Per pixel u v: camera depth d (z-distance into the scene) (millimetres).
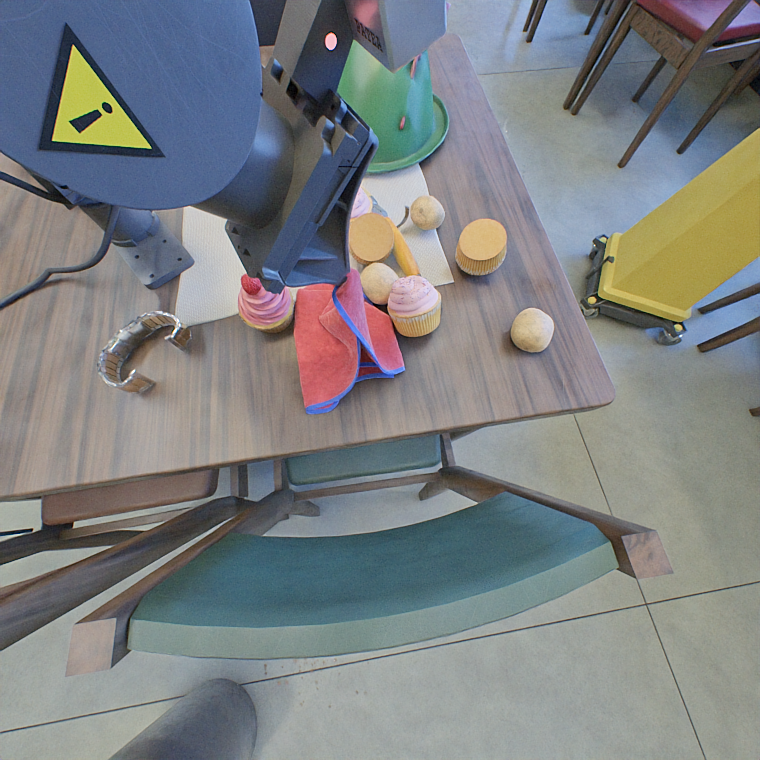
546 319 347
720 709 847
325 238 209
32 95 51
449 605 201
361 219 360
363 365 354
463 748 813
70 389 353
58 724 819
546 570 209
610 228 1421
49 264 411
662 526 1000
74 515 574
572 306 399
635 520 1005
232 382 358
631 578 949
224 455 330
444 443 675
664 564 204
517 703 846
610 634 901
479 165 484
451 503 1015
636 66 1850
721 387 1164
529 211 453
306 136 140
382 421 345
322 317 350
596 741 821
